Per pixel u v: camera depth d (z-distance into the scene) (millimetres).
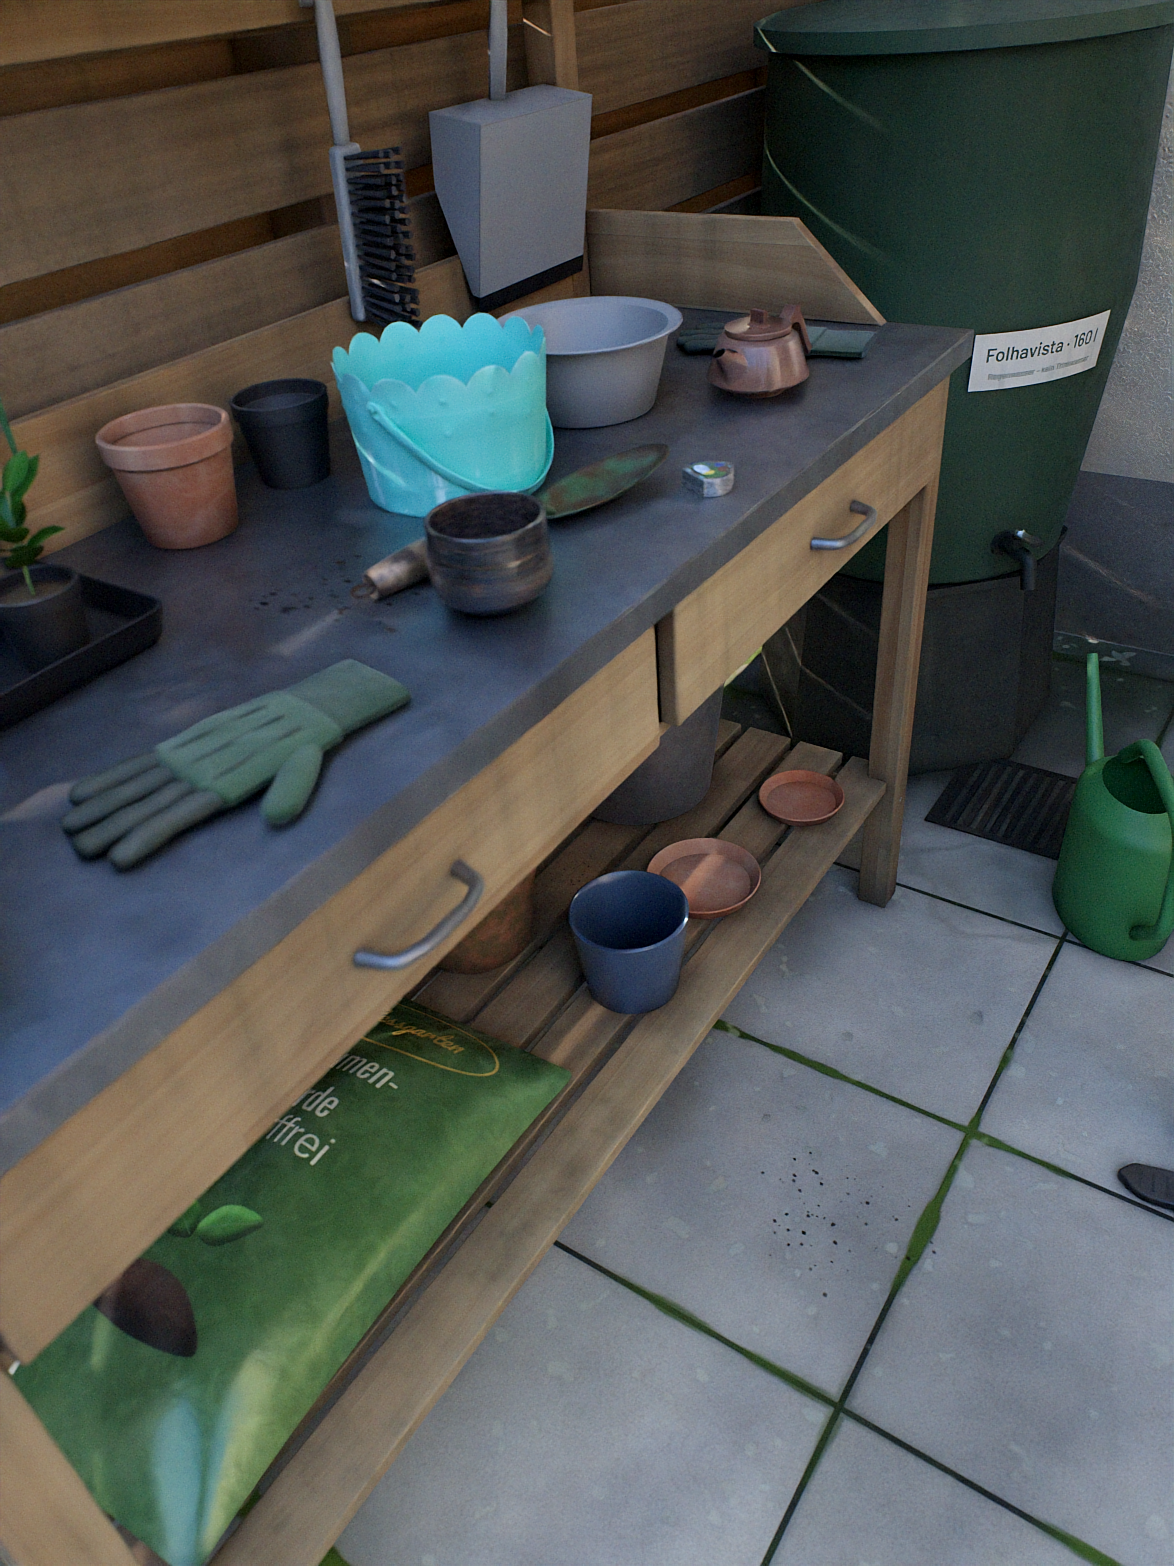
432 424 980
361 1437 1011
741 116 1927
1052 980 1686
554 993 1412
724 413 1197
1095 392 1788
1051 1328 1283
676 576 921
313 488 1118
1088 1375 1241
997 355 1648
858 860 1928
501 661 825
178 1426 974
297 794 693
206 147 1142
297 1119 1164
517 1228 1161
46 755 771
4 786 746
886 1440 1204
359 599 920
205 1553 932
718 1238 1399
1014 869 1882
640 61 1666
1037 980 1688
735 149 1940
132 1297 1055
